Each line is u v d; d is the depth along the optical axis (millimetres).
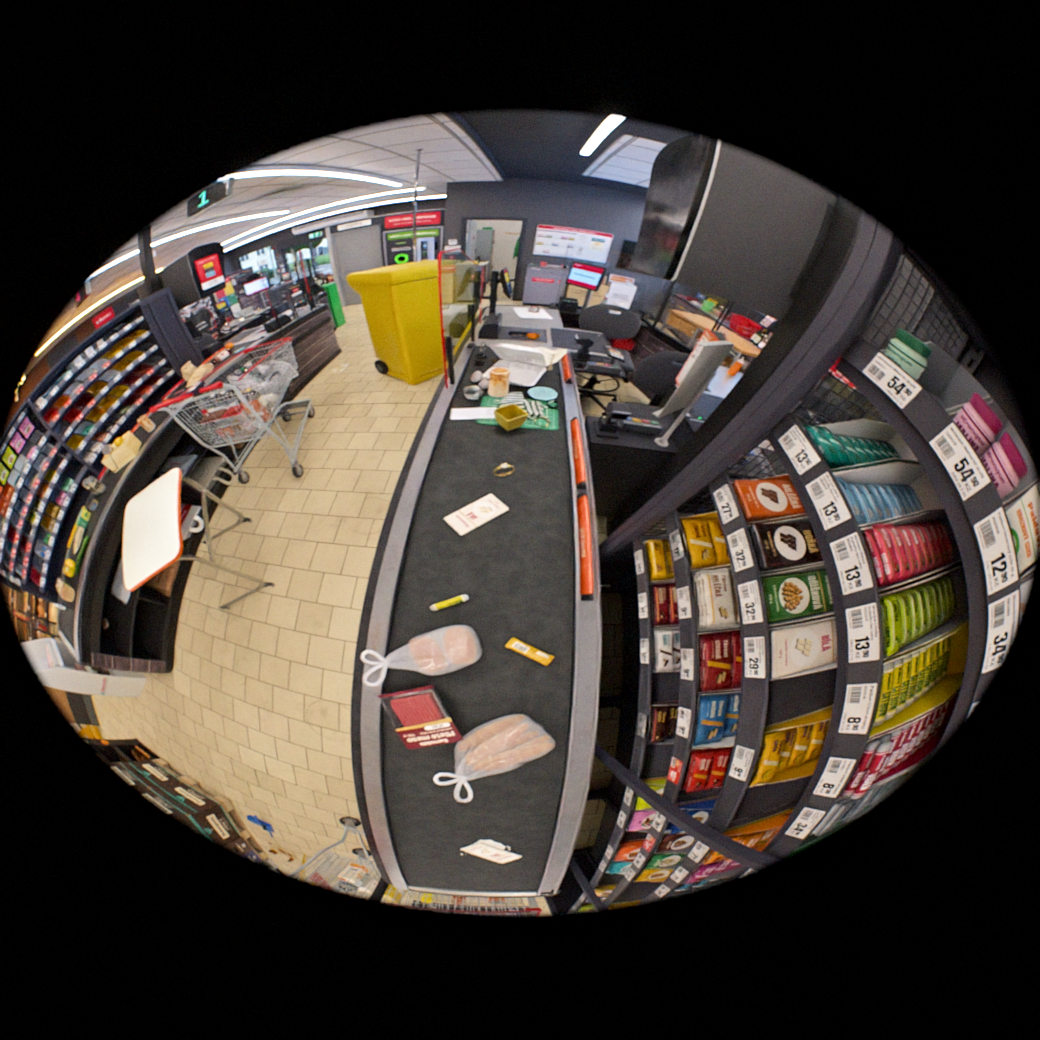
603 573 1295
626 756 891
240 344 1644
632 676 1146
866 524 196
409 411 2264
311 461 1926
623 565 1147
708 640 416
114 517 735
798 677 260
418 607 724
